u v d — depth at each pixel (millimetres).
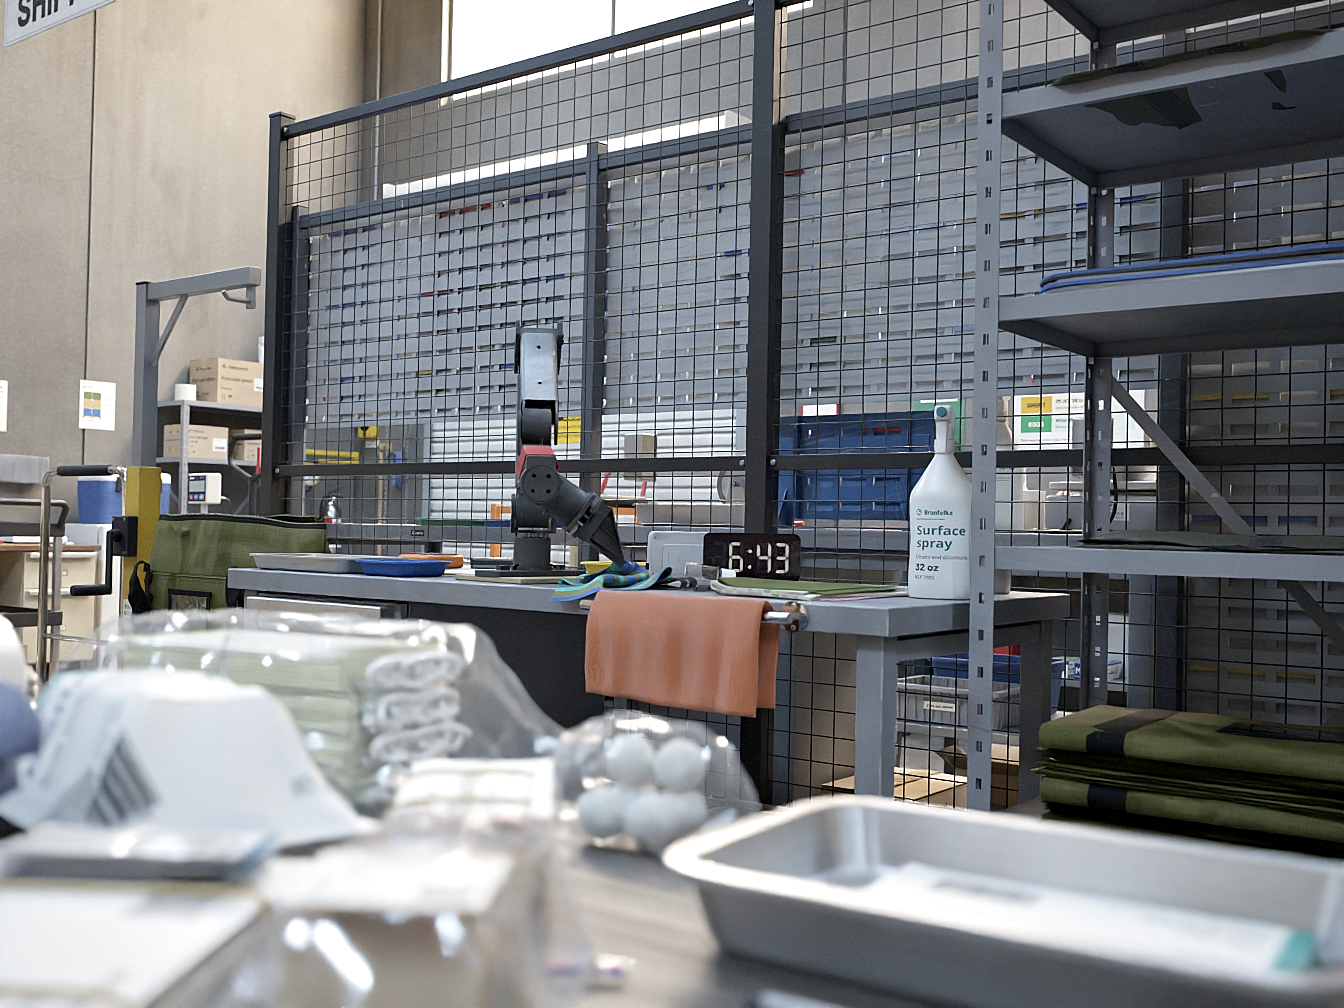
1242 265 1641
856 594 1889
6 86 7336
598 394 2967
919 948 432
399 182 9076
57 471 3636
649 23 7902
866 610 1710
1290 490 2117
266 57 8684
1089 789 1740
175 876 434
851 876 581
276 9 8743
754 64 2639
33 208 7462
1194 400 2209
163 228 8103
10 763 510
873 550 2607
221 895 422
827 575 2846
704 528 2821
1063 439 6161
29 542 7363
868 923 441
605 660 1888
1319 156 1968
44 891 421
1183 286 1654
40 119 7490
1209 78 1641
